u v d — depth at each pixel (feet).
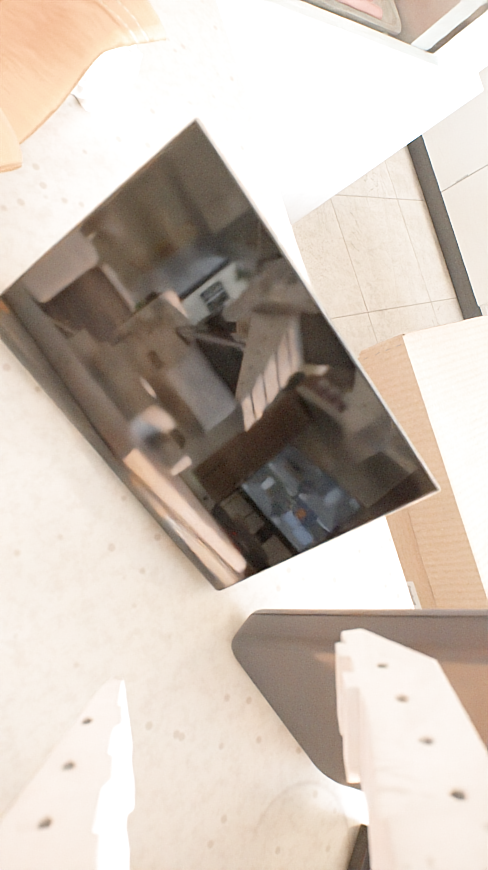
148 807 0.498
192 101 0.705
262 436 0.475
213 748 0.549
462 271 7.017
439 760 0.235
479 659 0.367
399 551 3.449
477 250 6.600
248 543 0.528
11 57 0.519
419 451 3.152
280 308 0.423
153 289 0.434
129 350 0.460
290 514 0.506
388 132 3.323
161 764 0.513
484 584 3.065
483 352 3.591
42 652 0.468
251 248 0.407
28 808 0.231
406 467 0.465
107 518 0.528
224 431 0.479
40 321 0.462
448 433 3.136
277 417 0.465
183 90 0.699
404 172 6.959
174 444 0.493
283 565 0.651
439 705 0.274
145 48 0.673
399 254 6.507
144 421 0.488
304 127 2.949
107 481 0.535
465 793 0.216
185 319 0.440
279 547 0.524
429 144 6.699
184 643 0.552
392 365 3.150
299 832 0.593
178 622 0.553
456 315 7.064
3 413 0.487
